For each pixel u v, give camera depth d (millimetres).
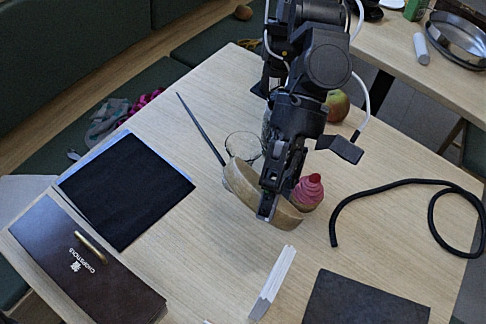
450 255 641
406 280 602
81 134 1061
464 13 1275
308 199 636
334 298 567
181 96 816
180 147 727
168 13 1321
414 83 994
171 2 1297
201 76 865
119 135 723
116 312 460
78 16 961
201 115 787
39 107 1016
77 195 625
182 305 538
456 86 1002
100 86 1282
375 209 691
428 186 743
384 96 1485
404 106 2028
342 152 464
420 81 982
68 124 1155
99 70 1262
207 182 685
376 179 737
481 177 1240
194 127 763
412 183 743
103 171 664
